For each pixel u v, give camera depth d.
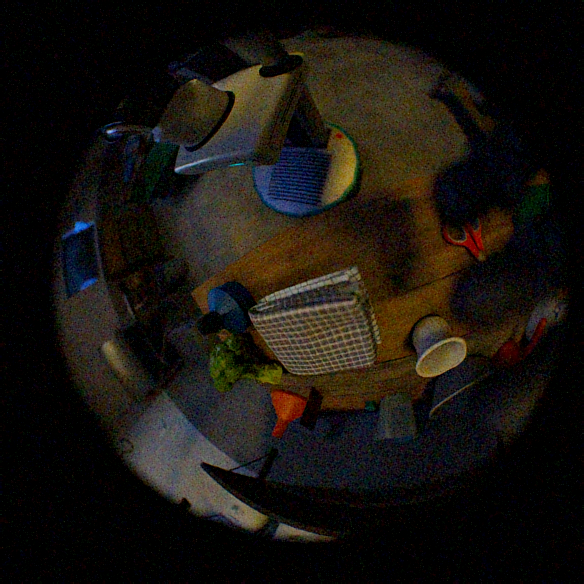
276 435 0.299
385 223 0.177
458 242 0.141
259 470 0.227
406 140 0.583
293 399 0.391
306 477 0.194
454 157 0.489
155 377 0.859
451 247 0.156
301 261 0.230
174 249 1.588
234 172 0.988
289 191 0.727
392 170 0.722
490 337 0.167
